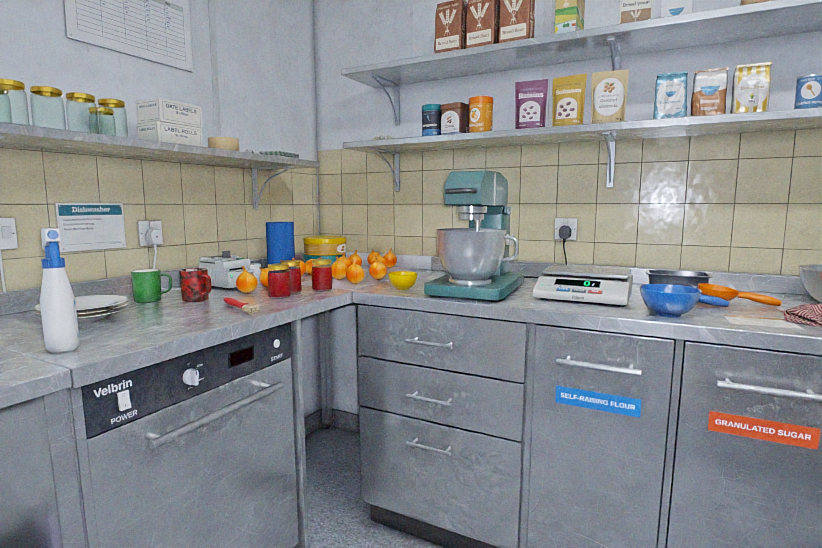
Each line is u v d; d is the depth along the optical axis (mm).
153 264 1648
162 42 1638
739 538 1179
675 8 1484
